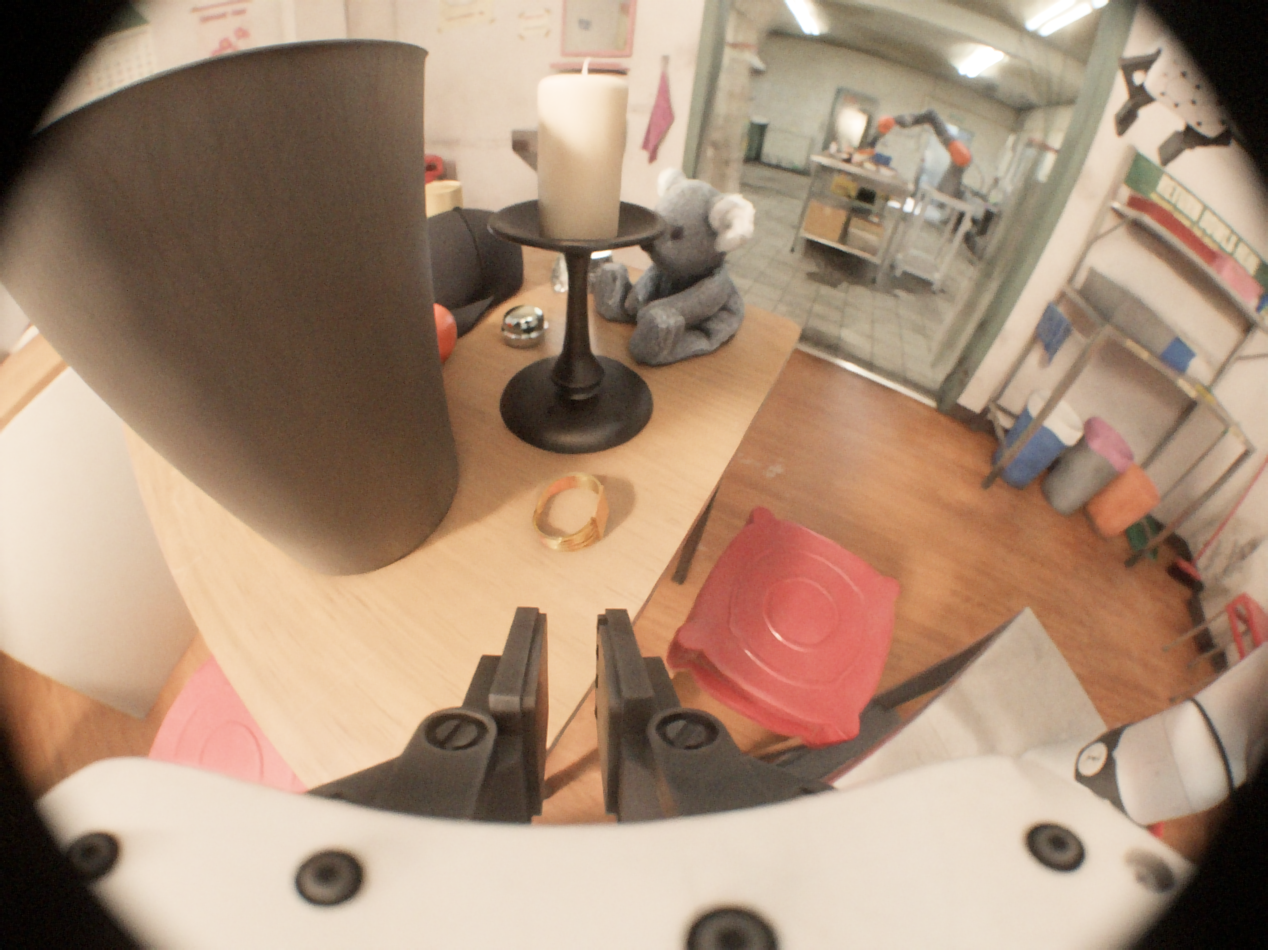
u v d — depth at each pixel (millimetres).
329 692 210
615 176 251
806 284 2642
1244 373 723
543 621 90
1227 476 732
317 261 128
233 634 217
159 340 90
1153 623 1016
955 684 401
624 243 249
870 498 1371
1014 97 3976
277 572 256
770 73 6440
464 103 1790
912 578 1160
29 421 309
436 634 249
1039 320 1204
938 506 1376
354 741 194
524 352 465
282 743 181
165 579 684
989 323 1434
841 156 2690
